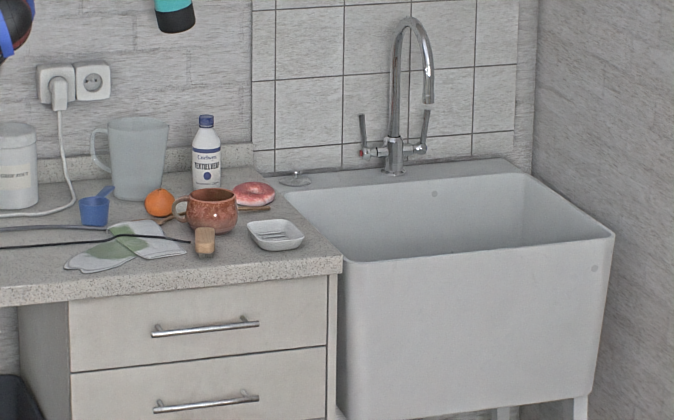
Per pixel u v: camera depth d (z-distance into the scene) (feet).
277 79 13.188
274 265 11.438
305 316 11.715
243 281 11.404
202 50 12.984
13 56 12.573
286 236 11.803
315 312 11.729
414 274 11.840
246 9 12.997
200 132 12.555
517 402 12.428
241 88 13.155
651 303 12.411
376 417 12.120
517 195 13.603
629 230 12.627
